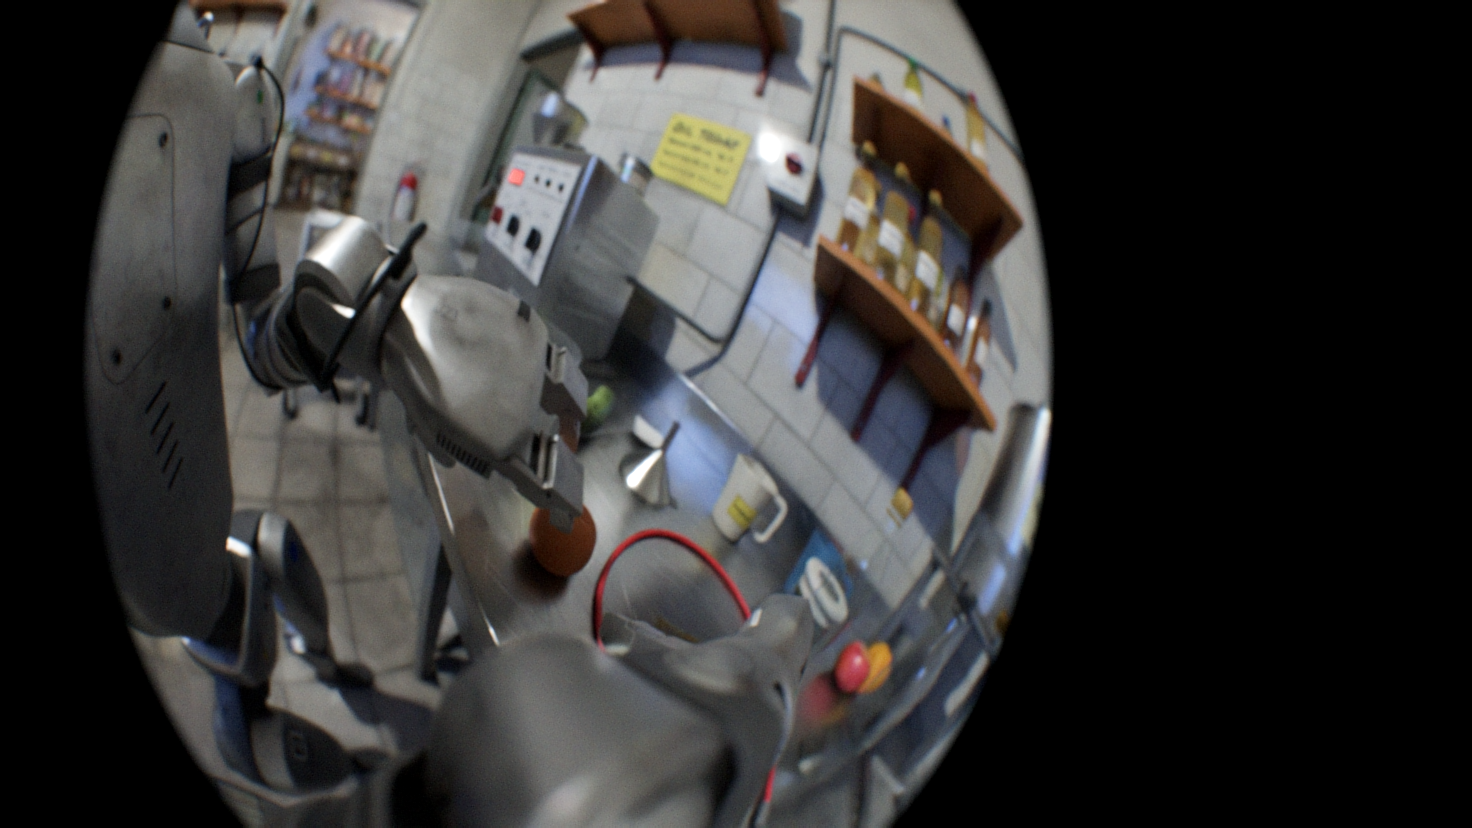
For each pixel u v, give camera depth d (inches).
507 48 66.62
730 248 24.65
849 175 14.45
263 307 6.04
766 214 21.62
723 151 24.46
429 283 5.24
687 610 9.94
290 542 8.82
